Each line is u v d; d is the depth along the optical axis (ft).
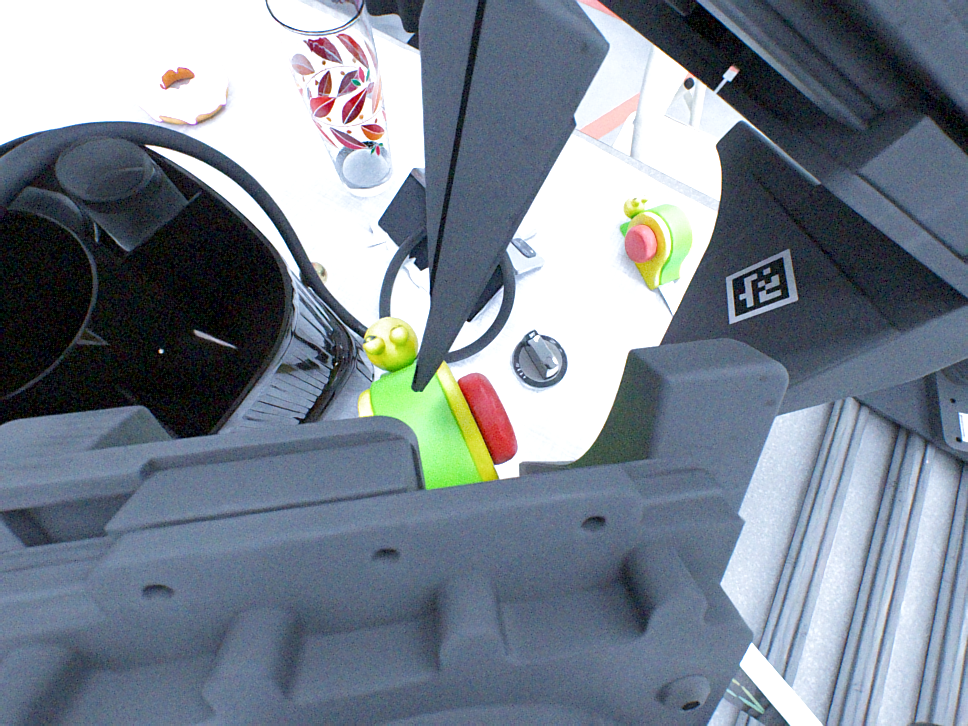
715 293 0.369
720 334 0.347
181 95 1.353
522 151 0.169
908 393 1.282
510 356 1.299
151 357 0.656
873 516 1.247
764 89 0.243
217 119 1.473
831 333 0.269
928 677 1.113
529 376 1.249
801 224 0.322
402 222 1.343
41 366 0.752
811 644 1.129
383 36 1.660
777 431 1.302
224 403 0.880
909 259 0.248
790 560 1.171
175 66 1.435
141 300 0.634
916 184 0.173
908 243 0.190
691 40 0.264
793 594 1.106
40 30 1.526
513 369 1.263
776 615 1.119
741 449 0.200
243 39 1.592
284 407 0.761
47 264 0.691
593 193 1.511
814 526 1.161
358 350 1.036
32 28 1.525
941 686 1.081
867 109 0.170
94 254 0.572
